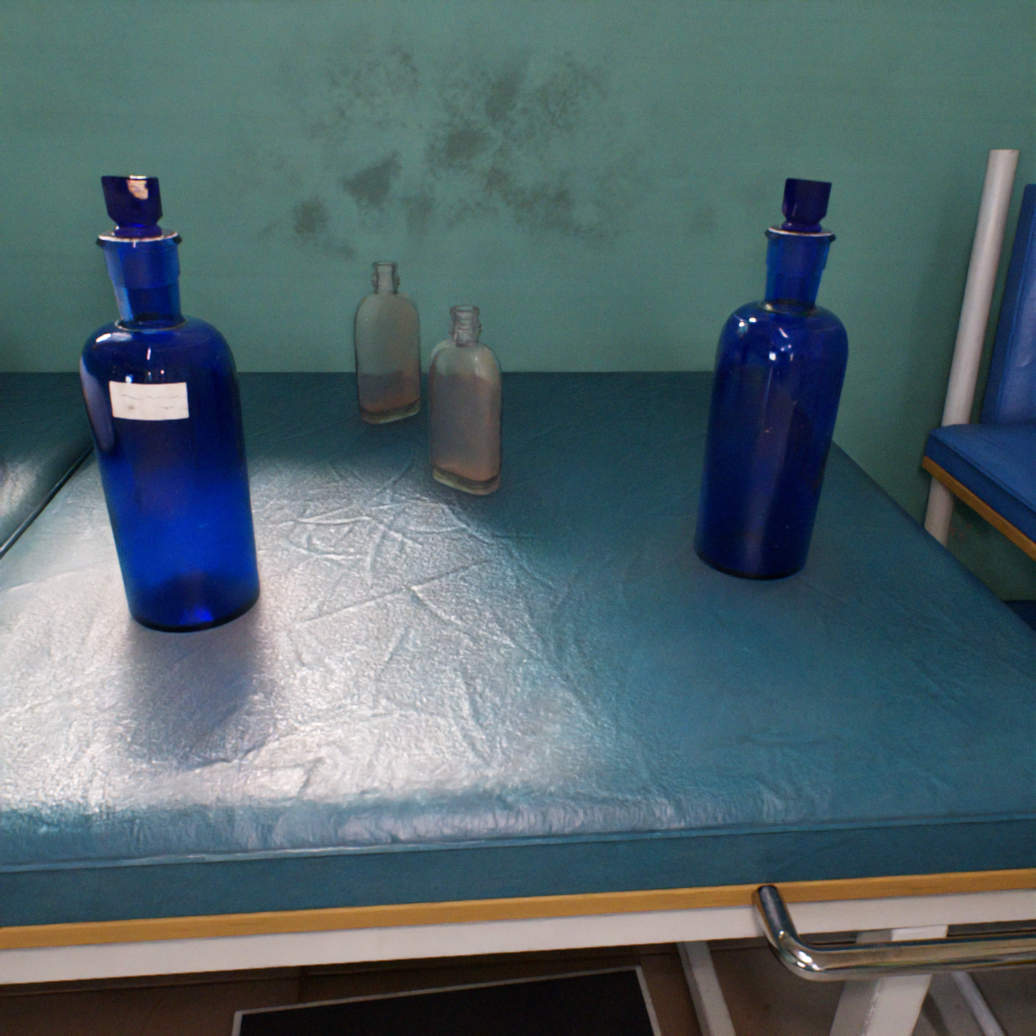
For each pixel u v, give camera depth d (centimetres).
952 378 89.1
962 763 41.7
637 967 87.5
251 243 88.5
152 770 39.8
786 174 90.3
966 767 41.6
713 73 85.5
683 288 94.5
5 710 43.1
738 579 56.3
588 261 92.4
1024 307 82.8
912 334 99.2
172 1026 102.5
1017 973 111.5
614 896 40.8
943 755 42.0
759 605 53.6
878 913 45.2
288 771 40.2
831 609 53.5
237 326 92.0
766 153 89.2
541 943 43.9
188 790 38.9
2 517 61.3
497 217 89.6
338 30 81.1
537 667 47.6
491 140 86.4
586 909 40.9
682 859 40.1
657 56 84.4
